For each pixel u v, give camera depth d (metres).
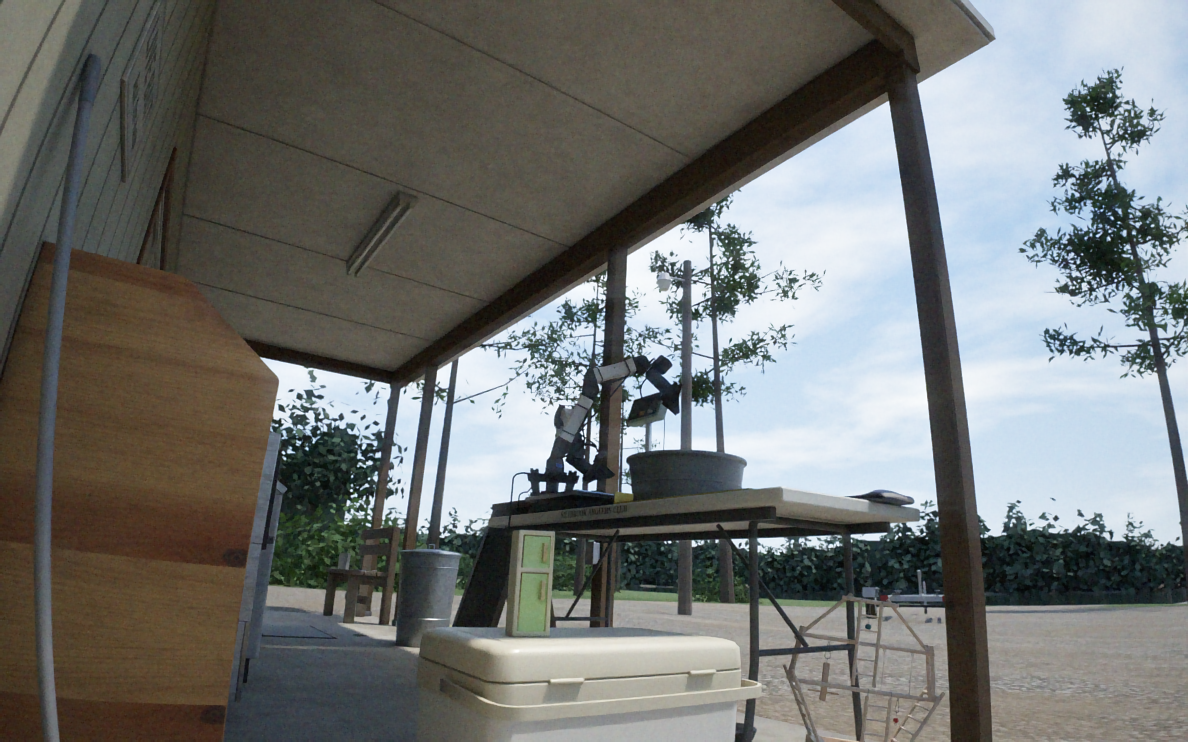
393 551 5.828
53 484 0.982
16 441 0.961
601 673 1.179
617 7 2.464
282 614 5.741
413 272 4.790
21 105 0.745
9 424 0.960
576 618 2.854
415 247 4.416
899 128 2.361
